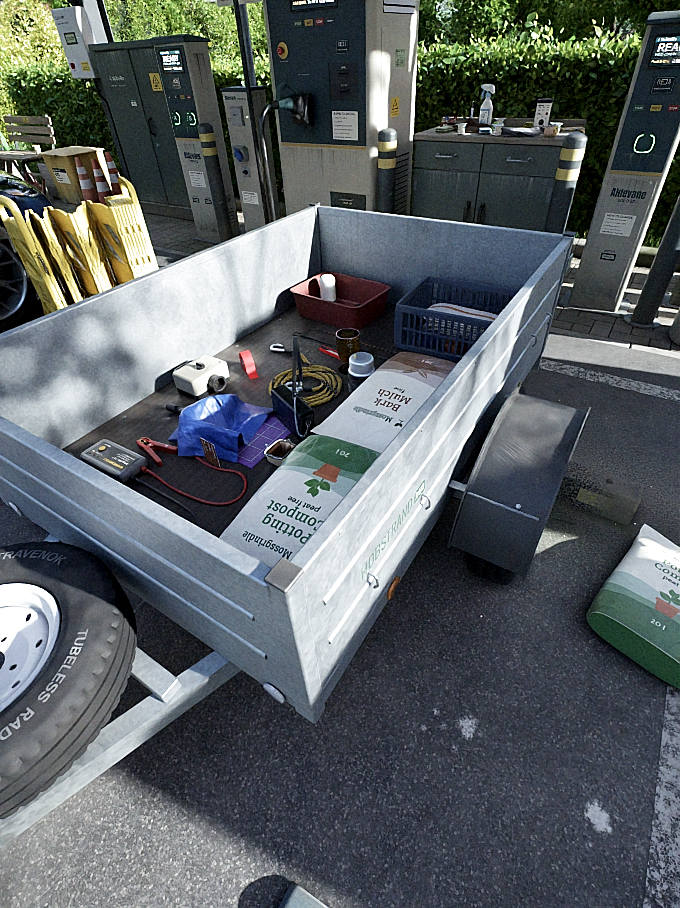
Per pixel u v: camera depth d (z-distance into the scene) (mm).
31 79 6352
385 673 1229
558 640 1278
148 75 4076
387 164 2862
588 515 1609
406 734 1118
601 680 1193
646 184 2360
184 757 1100
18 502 1157
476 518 1113
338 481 1016
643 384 2198
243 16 3442
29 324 1166
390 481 757
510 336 1193
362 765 1073
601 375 2271
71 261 2645
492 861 938
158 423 1415
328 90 2877
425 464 890
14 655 836
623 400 2110
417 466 861
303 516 956
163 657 1287
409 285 1924
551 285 1476
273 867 944
